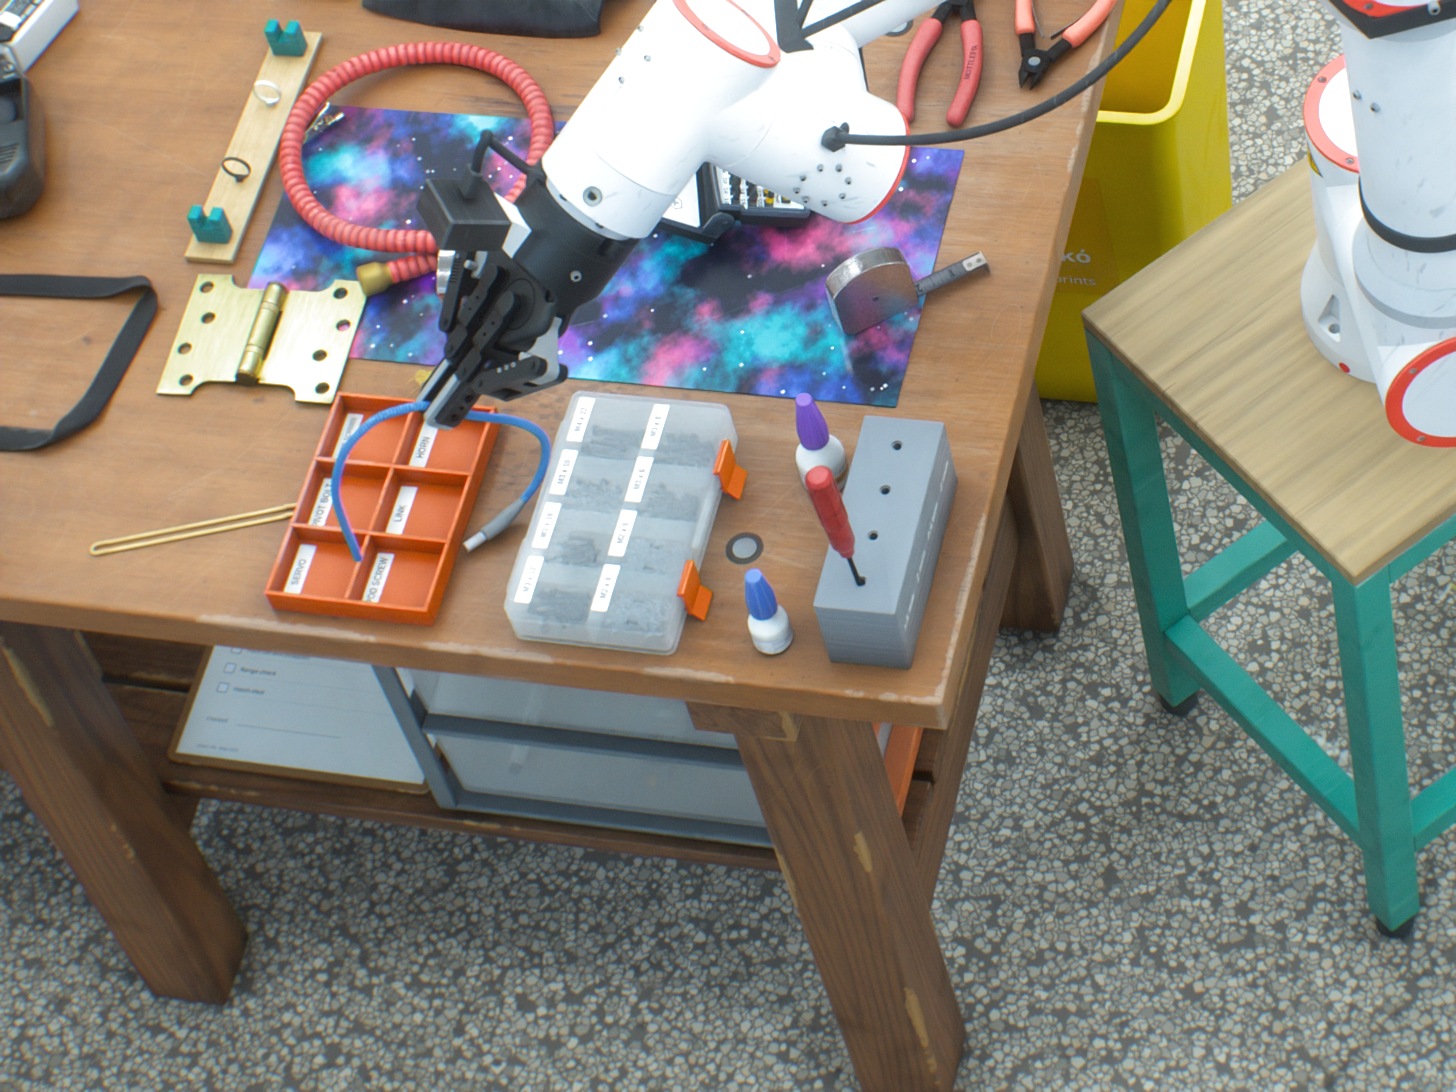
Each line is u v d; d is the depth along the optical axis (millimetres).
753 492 2518
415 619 2484
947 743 2983
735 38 2297
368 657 2506
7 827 3307
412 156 2741
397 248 2653
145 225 2739
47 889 3261
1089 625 3281
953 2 2742
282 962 3185
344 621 2500
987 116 2688
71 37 2867
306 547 2537
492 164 2725
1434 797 2975
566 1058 3093
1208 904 3099
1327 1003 3028
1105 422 2919
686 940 3146
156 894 3022
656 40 2290
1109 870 3131
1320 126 2622
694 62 2281
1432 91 2333
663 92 2289
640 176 2309
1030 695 3246
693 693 2452
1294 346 2777
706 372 2583
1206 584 3128
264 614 2513
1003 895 3131
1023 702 3243
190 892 3082
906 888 2828
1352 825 2972
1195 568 3301
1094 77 2195
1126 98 3416
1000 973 3087
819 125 2341
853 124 2359
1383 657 2748
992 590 3090
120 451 2614
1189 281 2827
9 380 2668
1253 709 3048
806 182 2357
